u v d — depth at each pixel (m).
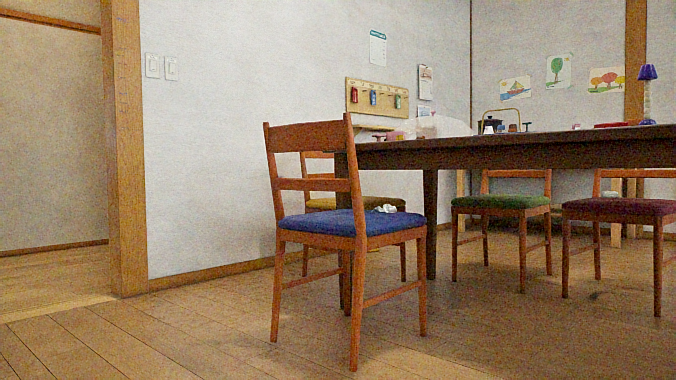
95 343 1.706
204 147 2.621
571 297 2.203
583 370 1.426
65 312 2.085
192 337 1.752
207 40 2.621
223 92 2.704
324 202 2.424
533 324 1.841
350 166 1.385
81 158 3.838
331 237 1.496
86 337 1.769
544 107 4.385
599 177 2.417
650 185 3.819
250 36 2.835
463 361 1.503
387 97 3.825
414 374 1.415
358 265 1.416
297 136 1.485
